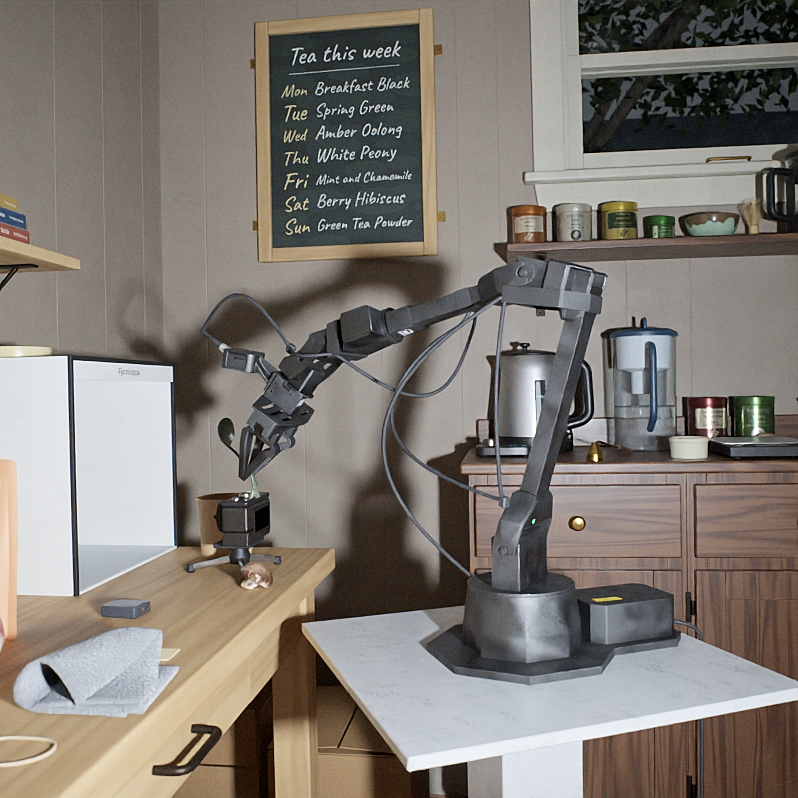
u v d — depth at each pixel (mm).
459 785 2056
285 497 2121
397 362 2078
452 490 2063
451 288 2058
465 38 2046
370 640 1005
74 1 1722
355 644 990
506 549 906
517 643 887
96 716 675
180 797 1769
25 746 617
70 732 643
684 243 1789
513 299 894
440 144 2057
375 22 2052
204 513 1311
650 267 1993
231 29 2126
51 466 1087
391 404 926
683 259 1982
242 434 1077
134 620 965
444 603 2069
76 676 687
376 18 2051
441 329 2062
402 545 2082
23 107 1535
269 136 2093
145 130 2066
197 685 777
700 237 1785
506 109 2034
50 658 684
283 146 2098
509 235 2037
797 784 1556
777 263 1953
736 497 1559
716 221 1817
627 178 1972
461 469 1612
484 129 2042
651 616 959
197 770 1763
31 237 1558
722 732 1567
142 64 2052
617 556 1589
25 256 1241
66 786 552
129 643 756
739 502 1558
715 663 892
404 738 718
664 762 1582
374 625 1069
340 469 2101
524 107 2028
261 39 2091
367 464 2091
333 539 2105
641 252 1878
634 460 1597
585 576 1598
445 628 1049
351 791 1667
